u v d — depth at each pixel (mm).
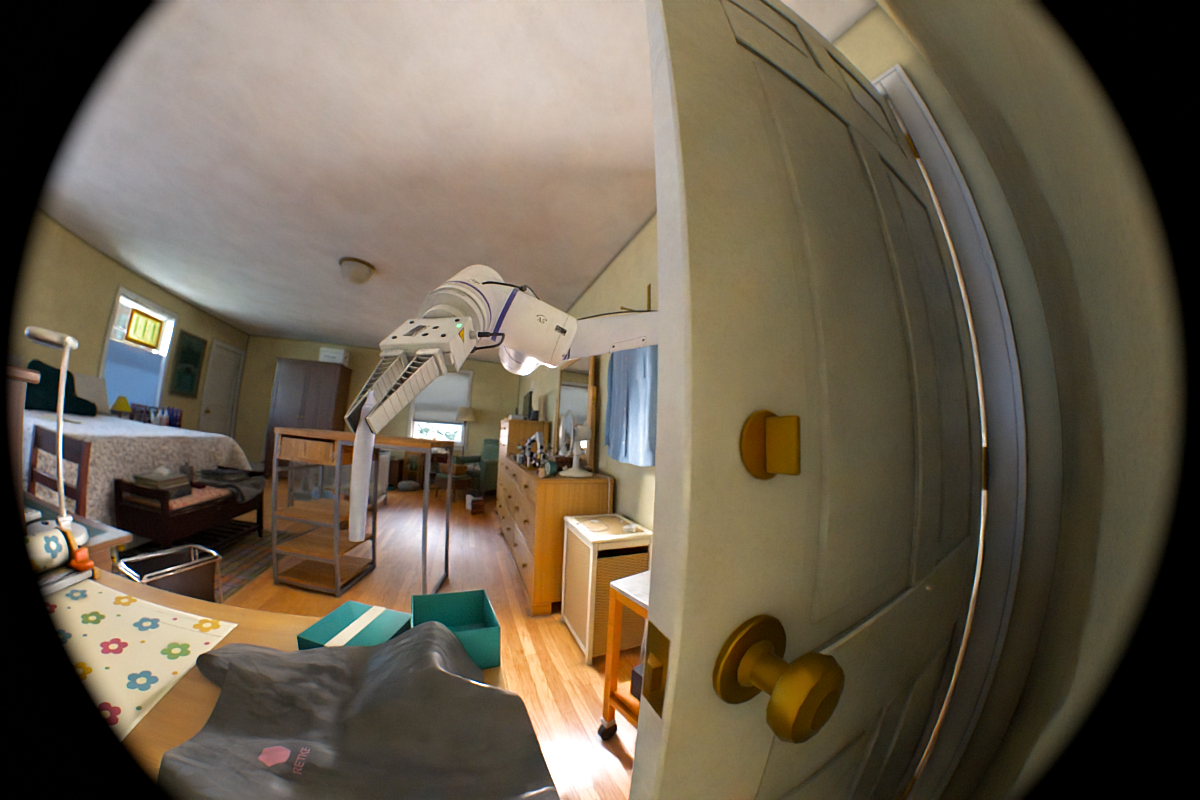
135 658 115
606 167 1462
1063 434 268
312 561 1668
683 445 164
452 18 717
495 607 1668
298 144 1115
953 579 326
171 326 2493
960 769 239
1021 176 160
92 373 1339
